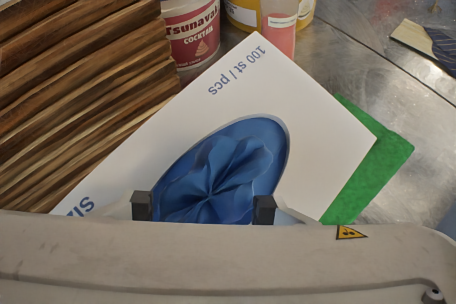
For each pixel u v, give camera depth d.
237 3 0.703
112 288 0.080
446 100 0.614
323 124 0.213
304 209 0.192
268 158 0.166
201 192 0.165
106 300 0.077
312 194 0.196
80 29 0.336
